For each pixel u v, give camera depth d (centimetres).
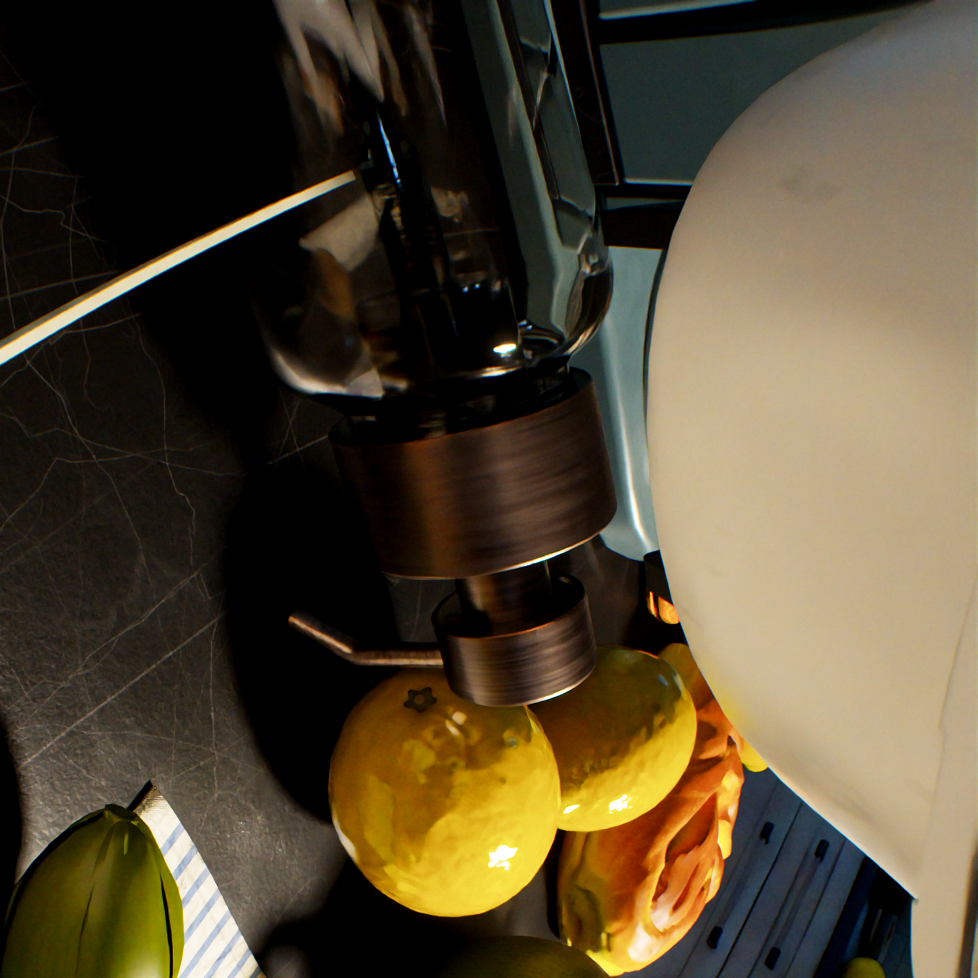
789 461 6.1
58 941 17.7
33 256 15.5
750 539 6.8
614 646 33.3
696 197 6.5
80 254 16.2
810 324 5.5
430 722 23.3
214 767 24.0
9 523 17.4
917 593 5.3
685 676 42.6
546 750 24.9
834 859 184.6
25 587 18.2
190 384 19.3
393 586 27.1
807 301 5.5
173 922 18.5
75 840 18.1
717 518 7.1
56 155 14.9
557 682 20.2
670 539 8.1
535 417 16.2
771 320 5.8
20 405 16.6
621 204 23.5
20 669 18.7
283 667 24.7
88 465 18.2
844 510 5.7
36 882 18.1
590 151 22.5
